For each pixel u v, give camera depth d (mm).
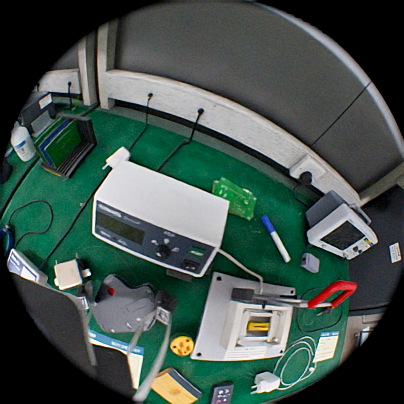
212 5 142
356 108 237
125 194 195
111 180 196
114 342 157
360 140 304
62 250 194
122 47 247
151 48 260
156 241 203
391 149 246
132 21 174
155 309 165
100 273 208
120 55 271
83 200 251
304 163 369
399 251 242
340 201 313
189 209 217
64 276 158
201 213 220
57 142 214
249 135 383
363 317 285
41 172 229
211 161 414
